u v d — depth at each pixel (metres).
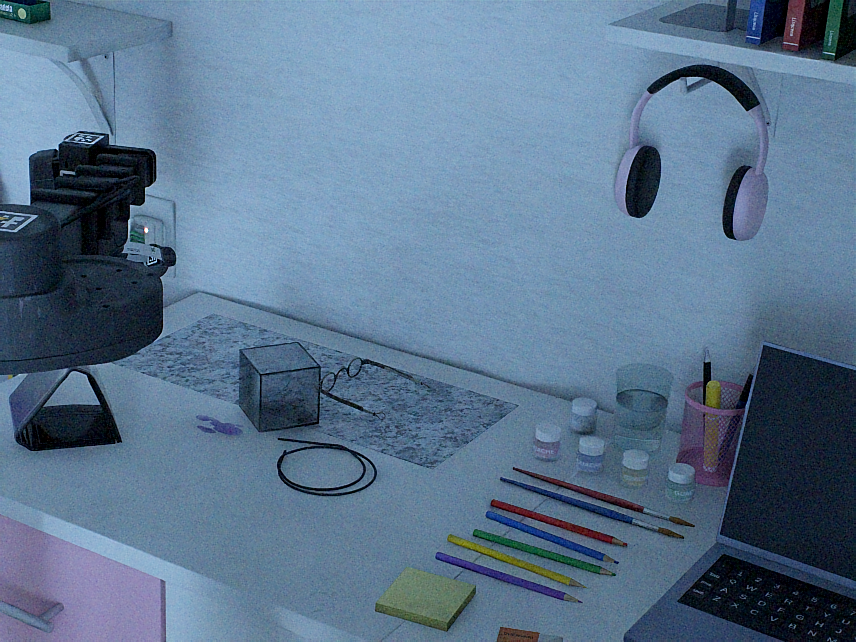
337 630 1.538
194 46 2.209
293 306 2.258
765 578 1.636
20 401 1.872
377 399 2.011
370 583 1.616
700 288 1.919
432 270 2.115
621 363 2.007
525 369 2.085
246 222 2.257
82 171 1.513
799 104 1.787
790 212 1.830
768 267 1.865
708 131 1.853
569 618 1.576
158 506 1.737
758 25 1.553
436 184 2.070
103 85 2.313
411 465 1.855
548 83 1.941
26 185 2.463
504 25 1.949
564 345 2.043
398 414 1.975
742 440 1.677
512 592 1.614
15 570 1.786
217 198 2.271
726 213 1.734
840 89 1.757
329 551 1.669
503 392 2.052
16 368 1.185
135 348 1.235
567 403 2.032
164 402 1.973
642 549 1.707
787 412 1.650
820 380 1.630
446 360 2.148
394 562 1.656
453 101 2.020
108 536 1.673
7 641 1.833
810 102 1.779
